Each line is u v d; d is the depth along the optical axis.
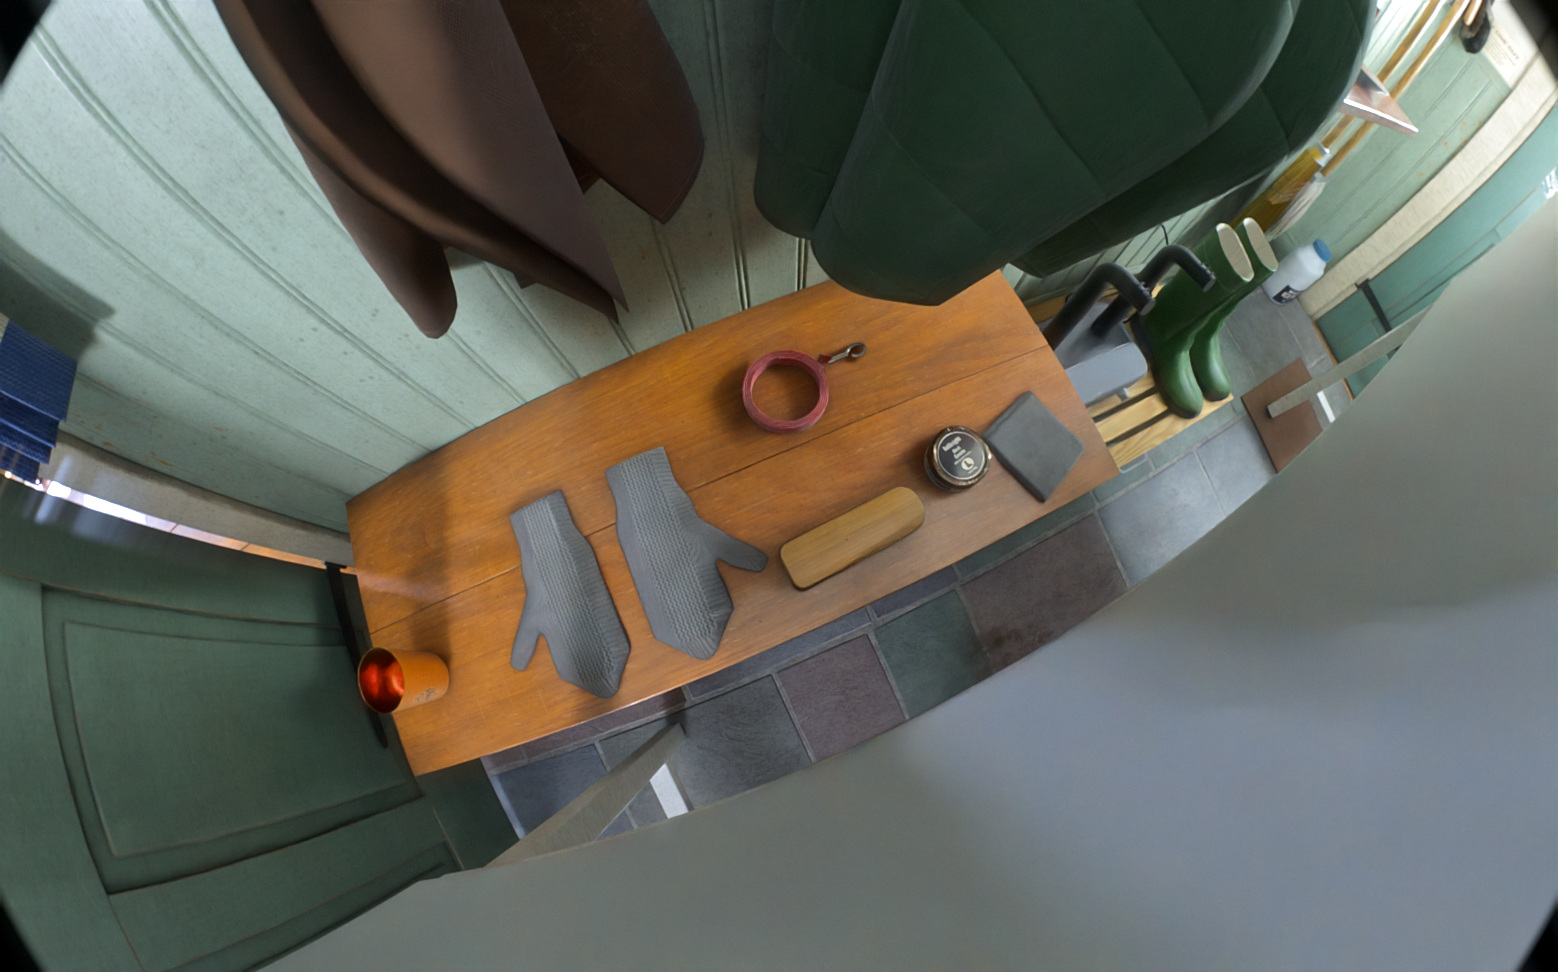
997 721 0.218
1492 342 0.117
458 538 0.636
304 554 0.677
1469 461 0.086
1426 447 0.131
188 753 0.315
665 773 0.786
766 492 0.647
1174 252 0.702
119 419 0.250
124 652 0.271
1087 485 0.646
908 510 0.594
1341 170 0.847
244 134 0.176
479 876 0.247
